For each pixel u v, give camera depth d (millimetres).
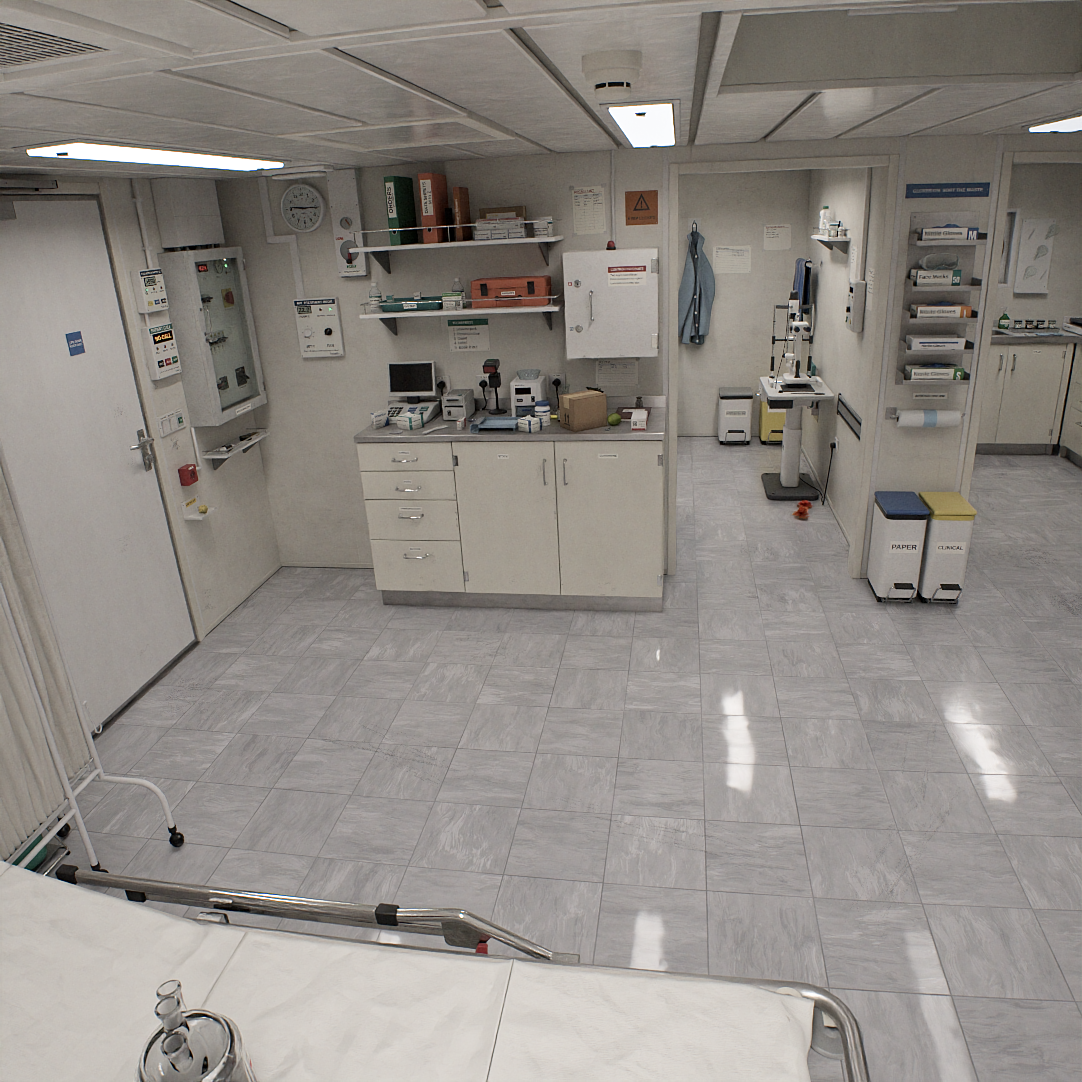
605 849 2487
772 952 2094
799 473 5756
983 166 3380
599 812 2646
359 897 2350
